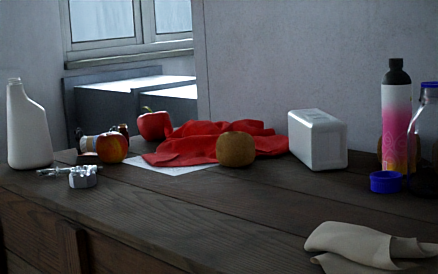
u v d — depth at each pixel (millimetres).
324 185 1113
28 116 1342
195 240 885
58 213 1119
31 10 2552
